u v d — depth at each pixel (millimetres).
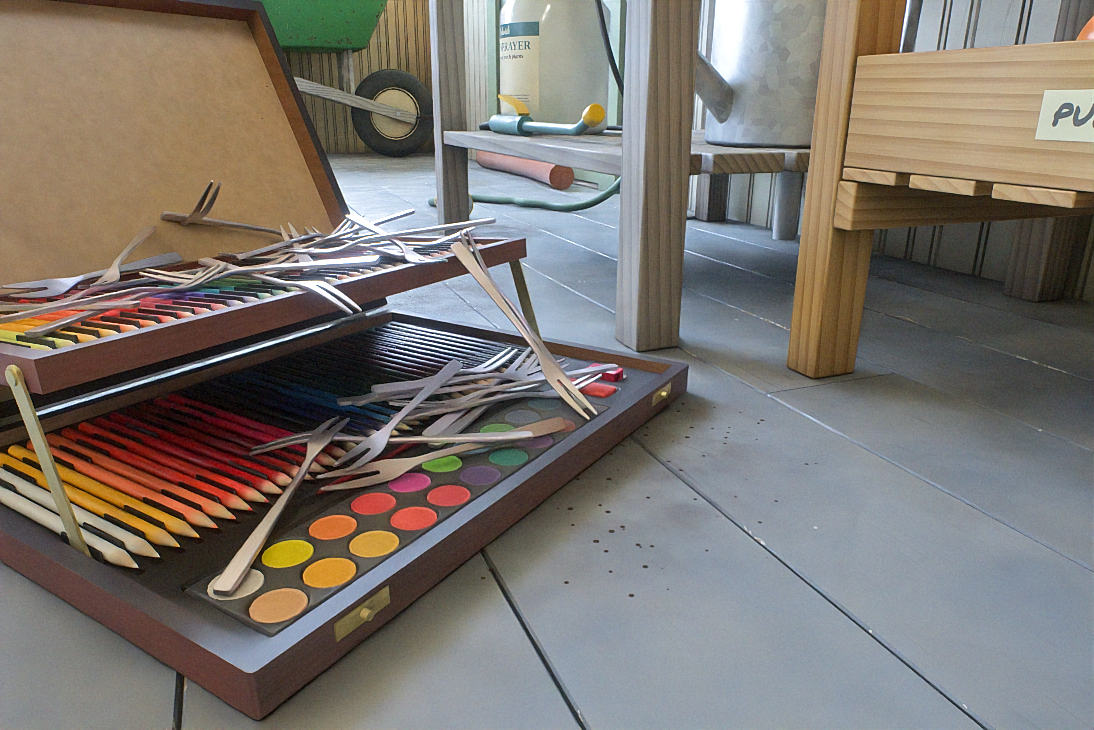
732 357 678
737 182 1466
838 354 625
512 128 1038
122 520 370
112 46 618
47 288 493
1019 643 319
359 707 282
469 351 623
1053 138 419
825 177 582
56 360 330
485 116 2831
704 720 278
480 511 375
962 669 304
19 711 280
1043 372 645
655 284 673
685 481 456
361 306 719
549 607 339
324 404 516
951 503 431
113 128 599
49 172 553
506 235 1297
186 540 363
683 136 640
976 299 888
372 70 3317
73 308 411
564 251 1160
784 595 349
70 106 578
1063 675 301
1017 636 323
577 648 314
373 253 616
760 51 773
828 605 342
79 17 603
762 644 317
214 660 278
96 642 315
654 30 603
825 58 568
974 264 1014
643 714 280
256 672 269
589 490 441
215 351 593
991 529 405
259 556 353
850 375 634
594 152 729
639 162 643
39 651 309
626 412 503
